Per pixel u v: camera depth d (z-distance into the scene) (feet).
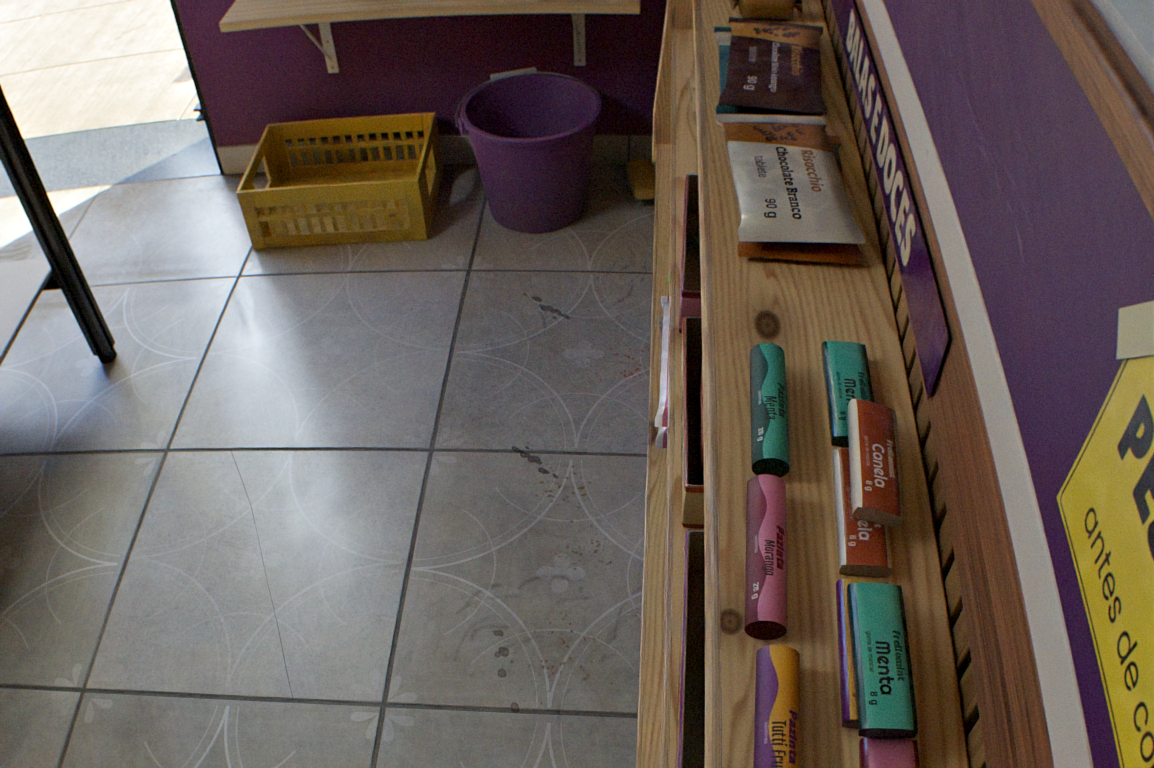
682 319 2.673
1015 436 1.272
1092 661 1.028
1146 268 0.886
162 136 7.085
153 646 4.681
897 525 1.636
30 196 4.637
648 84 6.084
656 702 2.784
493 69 6.029
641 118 6.310
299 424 5.390
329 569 4.890
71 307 5.319
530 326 5.753
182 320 5.889
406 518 5.040
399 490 5.134
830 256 2.024
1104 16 0.931
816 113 2.270
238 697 4.542
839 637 1.545
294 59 5.949
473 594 4.801
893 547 1.657
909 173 1.806
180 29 5.722
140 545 4.993
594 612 4.742
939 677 1.532
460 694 4.531
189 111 7.279
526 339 5.696
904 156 1.838
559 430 5.328
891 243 1.994
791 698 1.449
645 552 3.041
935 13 1.547
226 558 4.937
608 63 5.965
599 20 5.703
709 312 1.954
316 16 5.039
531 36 5.816
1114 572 0.972
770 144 2.159
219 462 5.266
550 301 5.866
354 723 4.463
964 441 1.511
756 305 1.965
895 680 1.450
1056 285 1.116
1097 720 1.010
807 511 1.696
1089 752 1.036
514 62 5.981
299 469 5.223
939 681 1.528
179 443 5.348
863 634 1.491
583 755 4.377
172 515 5.088
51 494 5.194
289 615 4.758
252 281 6.052
